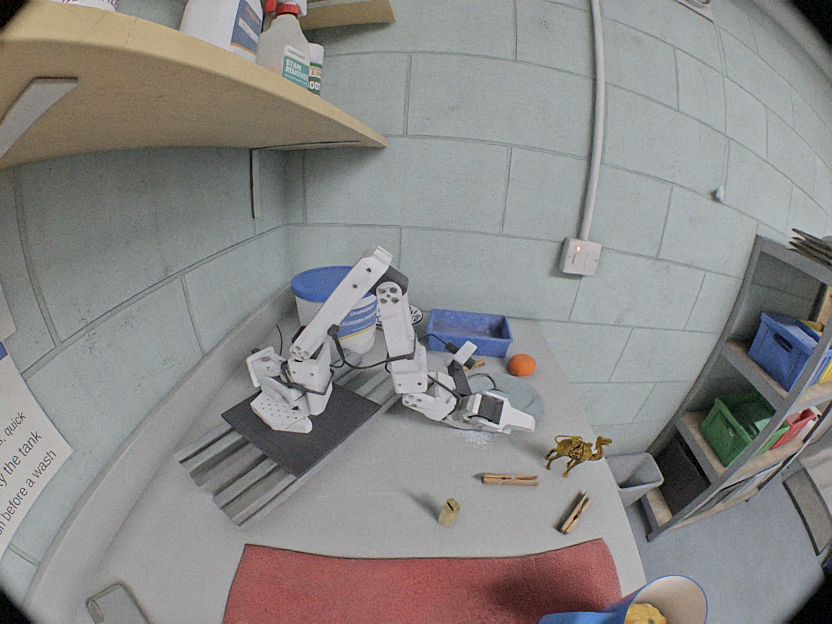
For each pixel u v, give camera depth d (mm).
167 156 295
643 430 976
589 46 431
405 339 293
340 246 731
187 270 391
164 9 149
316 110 226
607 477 330
